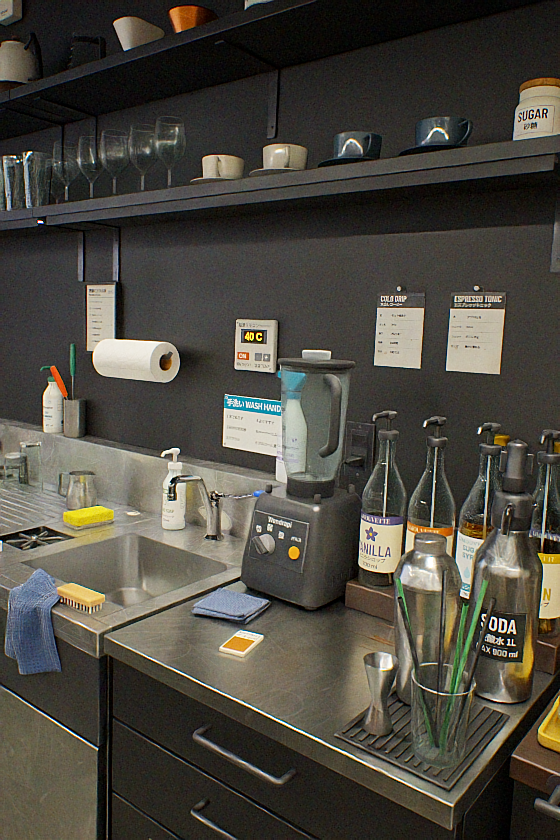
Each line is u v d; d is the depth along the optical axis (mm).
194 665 984
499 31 1204
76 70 1611
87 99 1763
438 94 1282
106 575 1545
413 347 1352
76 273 2015
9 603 1229
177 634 1081
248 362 1603
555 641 1008
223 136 1620
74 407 1980
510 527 903
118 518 1710
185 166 1705
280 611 1185
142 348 1671
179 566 1502
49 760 1199
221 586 1304
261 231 1571
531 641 909
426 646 862
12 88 1873
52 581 1237
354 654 1037
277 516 1223
